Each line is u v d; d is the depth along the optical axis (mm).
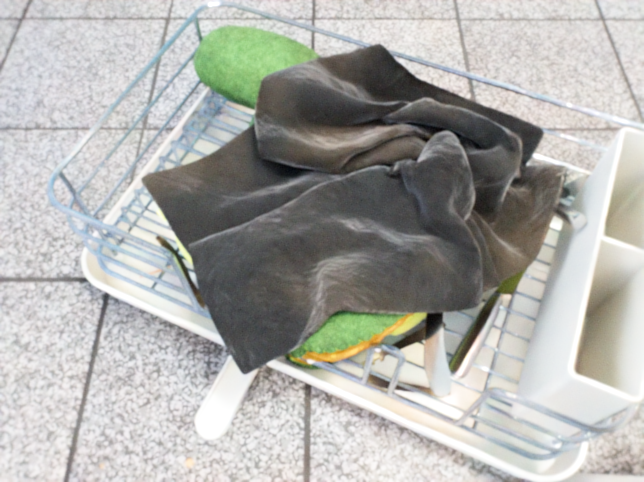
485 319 460
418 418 474
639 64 722
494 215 439
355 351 368
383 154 430
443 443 462
